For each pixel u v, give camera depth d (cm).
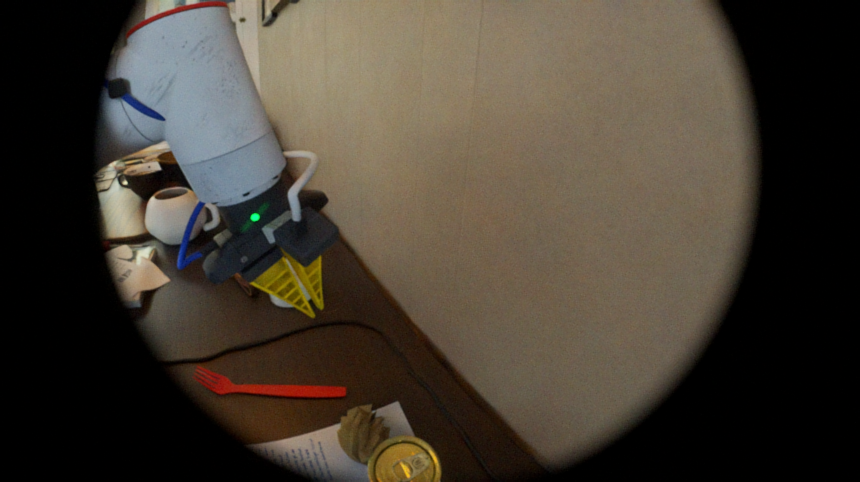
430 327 45.7
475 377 37.8
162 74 16.6
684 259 17.6
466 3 30.7
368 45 50.2
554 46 23.5
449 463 27.3
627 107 19.7
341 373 37.6
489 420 32.4
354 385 36.1
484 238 33.2
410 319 51.1
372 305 50.8
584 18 21.1
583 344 24.4
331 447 27.9
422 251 44.5
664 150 18.1
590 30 20.9
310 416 31.3
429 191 40.9
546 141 25.4
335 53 63.3
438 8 34.4
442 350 43.7
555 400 27.3
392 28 43.2
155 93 16.7
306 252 20.4
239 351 38.6
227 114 19.5
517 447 29.0
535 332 28.8
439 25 34.7
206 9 17.3
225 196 20.9
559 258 25.7
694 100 16.2
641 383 20.0
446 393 35.9
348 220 70.3
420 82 39.3
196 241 64.1
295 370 37.2
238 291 50.6
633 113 19.4
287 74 105.9
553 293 26.6
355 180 63.1
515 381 31.8
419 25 37.8
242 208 22.6
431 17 35.6
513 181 28.9
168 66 16.6
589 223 23.1
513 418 32.6
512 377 32.1
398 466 20.6
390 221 52.0
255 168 21.7
